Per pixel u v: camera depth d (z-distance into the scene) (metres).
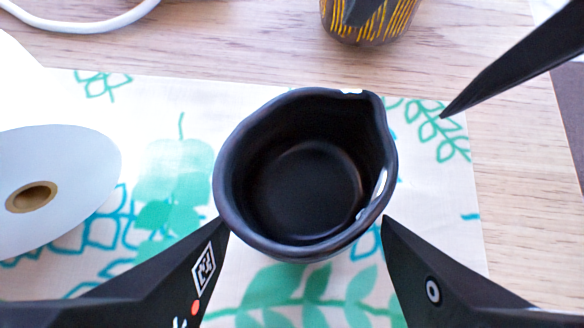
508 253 0.148
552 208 0.157
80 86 0.177
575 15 0.055
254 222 0.130
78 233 0.147
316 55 0.190
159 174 0.159
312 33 0.197
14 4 0.201
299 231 0.139
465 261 0.146
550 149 0.170
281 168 0.150
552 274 0.145
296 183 0.148
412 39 0.197
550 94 0.183
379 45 0.179
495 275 0.144
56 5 0.201
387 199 0.100
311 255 0.093
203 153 0.163
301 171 0.150
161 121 0.170
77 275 0.140
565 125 1.037
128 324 0.066
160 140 0.166
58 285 0.138
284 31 0.197
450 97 0.181
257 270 0.142
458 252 0.147
